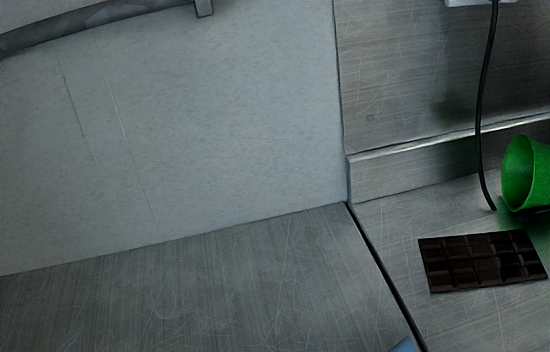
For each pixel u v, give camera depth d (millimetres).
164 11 368
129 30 371
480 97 432
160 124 426
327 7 394
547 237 414
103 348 381
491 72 459
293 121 453
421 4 403
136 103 409
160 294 432
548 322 332
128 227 482
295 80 429
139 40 378
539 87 482
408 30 416
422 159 491
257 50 405
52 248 479
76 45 366
